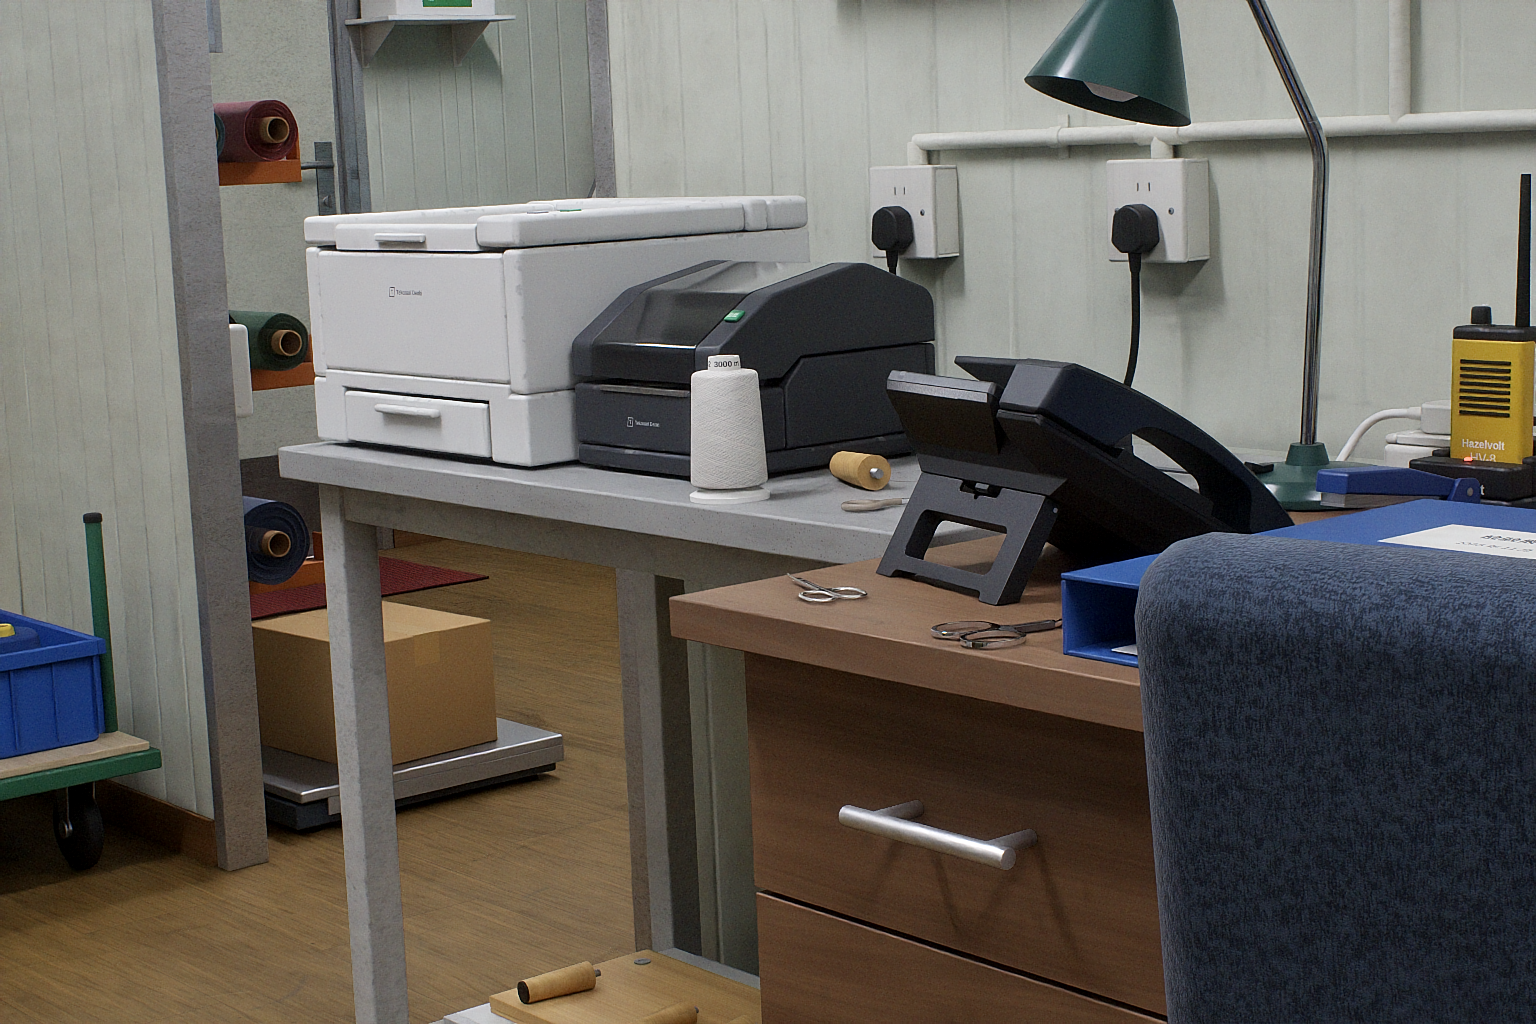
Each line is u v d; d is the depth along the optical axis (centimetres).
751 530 185.7
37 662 353.9
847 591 151.9
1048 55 169.3
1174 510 146.9
